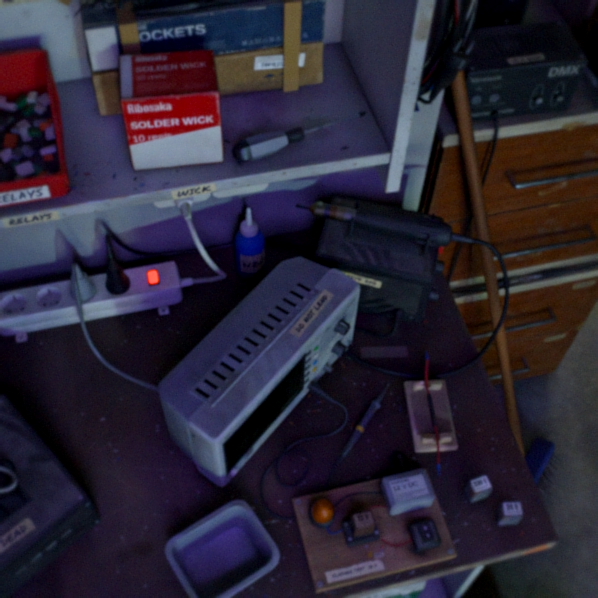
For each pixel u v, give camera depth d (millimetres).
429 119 1197
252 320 1051
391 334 1193
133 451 1099
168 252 1292
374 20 880
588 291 1818
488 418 1141
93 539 1027
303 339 1029
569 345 2034
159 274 1223
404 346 1207
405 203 1351
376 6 864
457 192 1394
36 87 924
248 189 1161
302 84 970
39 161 868
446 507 1063
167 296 1219
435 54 1032
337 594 994
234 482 1076
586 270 1736
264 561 1008
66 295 1197
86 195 863
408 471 1092
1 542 932
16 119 909
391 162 923
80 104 947
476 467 1097
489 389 1168
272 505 1059
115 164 891
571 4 1412
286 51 918
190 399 980
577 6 1395
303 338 1030
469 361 1195
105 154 900
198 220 1256
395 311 1201
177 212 1229
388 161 922
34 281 1262
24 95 917
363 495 1058
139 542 1026
